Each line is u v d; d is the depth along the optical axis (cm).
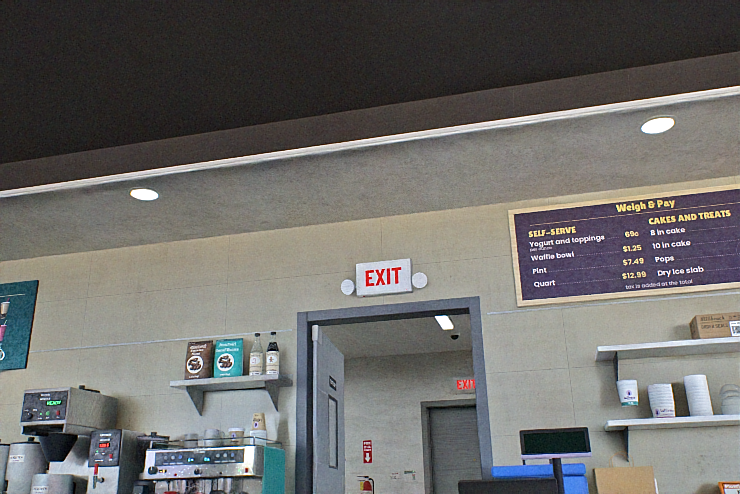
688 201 388.4
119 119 357.1
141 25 288.5
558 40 304.4
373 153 355.2
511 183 392.4
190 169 365.3
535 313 391.4
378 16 286.7
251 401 414.6
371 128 348.0
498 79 331.4
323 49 306.5
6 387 458.6
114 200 401.3
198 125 364.5
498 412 378.6
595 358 372.6
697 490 343.7
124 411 432.4
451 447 802.0
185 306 446.4
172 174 368.9
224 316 437.4
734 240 375.6
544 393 376.1
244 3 277.4
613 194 403.1
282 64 316.2
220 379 398.1
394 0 277.8
